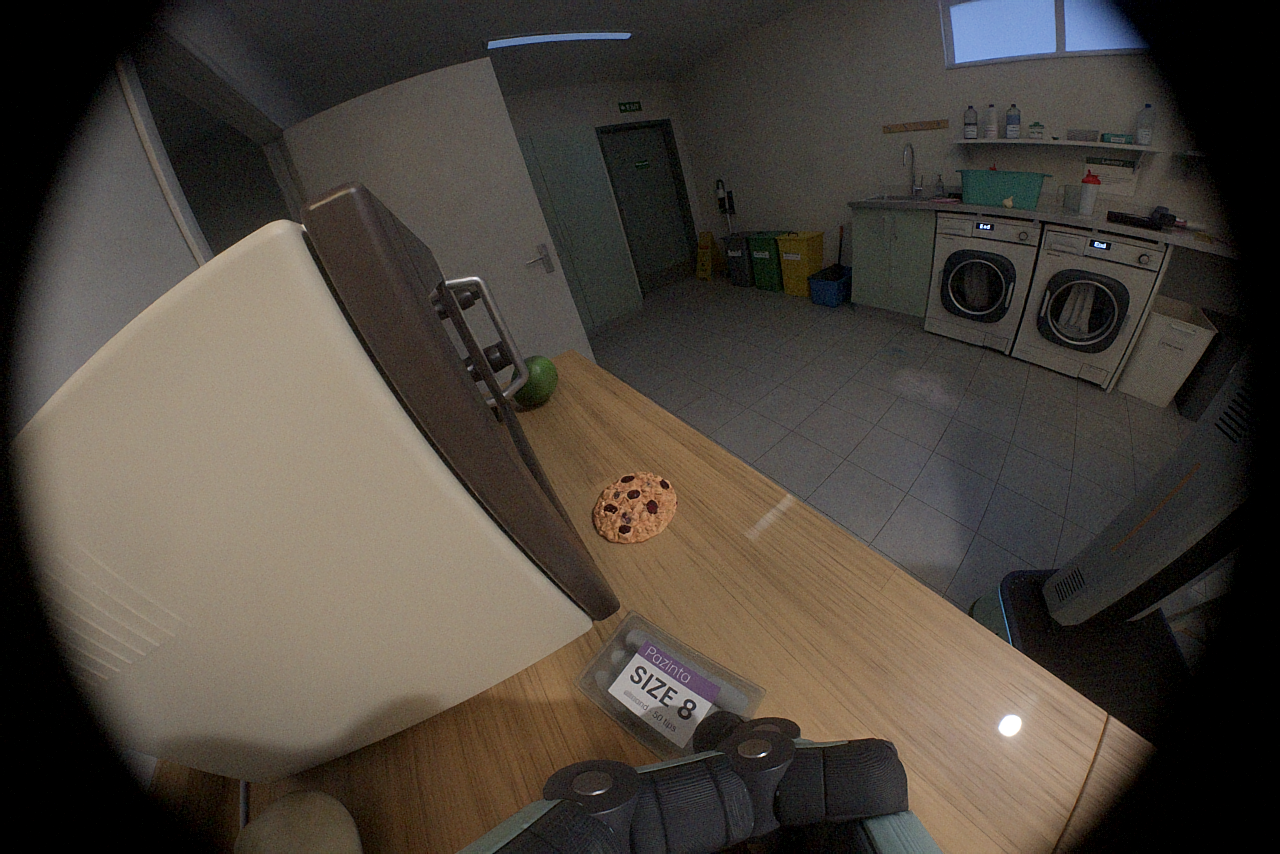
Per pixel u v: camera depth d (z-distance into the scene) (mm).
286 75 801
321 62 871
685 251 4170
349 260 64
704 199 3690
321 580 85
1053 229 872
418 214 1165
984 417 1141
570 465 348
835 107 1864
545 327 1668
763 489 257
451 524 107
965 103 1138
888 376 1599
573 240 2767
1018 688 83
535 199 1370
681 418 1813
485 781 119
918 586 153
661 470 307
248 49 474
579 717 148
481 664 145
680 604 198
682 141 3347
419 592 109
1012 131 965
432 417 91
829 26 1448
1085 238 752
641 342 2838
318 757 105
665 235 3926
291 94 867
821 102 1923
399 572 102
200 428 52
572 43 1723
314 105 1146
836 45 1518
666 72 2680
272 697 81
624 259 3094
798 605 174
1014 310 1233
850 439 1339
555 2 1192
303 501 75
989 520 802
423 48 1190
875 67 1431
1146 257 525
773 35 1800
